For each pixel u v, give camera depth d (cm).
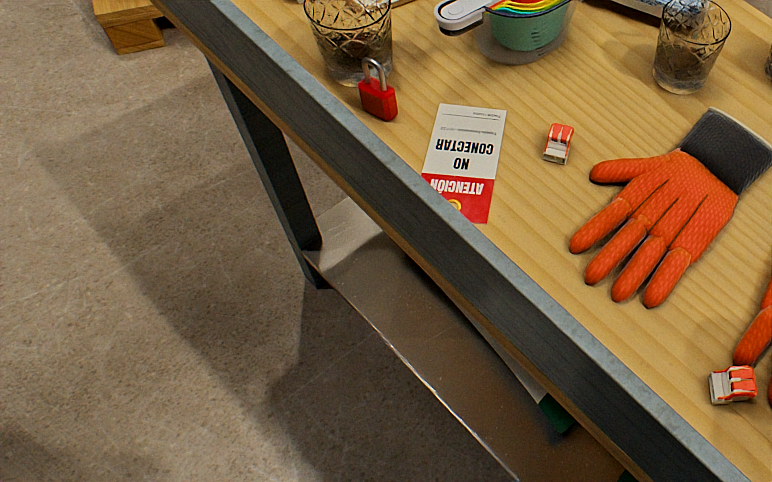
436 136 74.7
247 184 157.6
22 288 134.5
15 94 160.6
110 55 172.5
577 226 71.2
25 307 132.5
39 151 152.9
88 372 127.6
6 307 131.8
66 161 152.6
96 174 152.1
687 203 72.3
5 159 150.2
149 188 152.4
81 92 164.3
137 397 126.6
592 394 55.2
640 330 65.4
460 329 128.5
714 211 72.7
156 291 139.0
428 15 86.2
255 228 151.3
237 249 147.6
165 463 121.1
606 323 65.1
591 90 83.6
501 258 54.6
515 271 54.1
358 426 130.6
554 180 74.2
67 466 118.1
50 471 117.2
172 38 179.5
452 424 134.0
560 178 74.6
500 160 74.5
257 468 123.2
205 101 169.4
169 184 153.9
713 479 48.1
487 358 126.1
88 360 128.8
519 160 75.0
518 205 71.4
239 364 133.4
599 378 52.1
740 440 60.7
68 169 151.6
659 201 72.2
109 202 148.7
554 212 71.7
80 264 139.4
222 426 126.3
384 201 64.0
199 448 123.4
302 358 136.3
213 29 70.5
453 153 73.8
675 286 69.0
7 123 155.6
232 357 134.0
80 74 167.3
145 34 172.2
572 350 52.6
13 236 140.3
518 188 72.7
